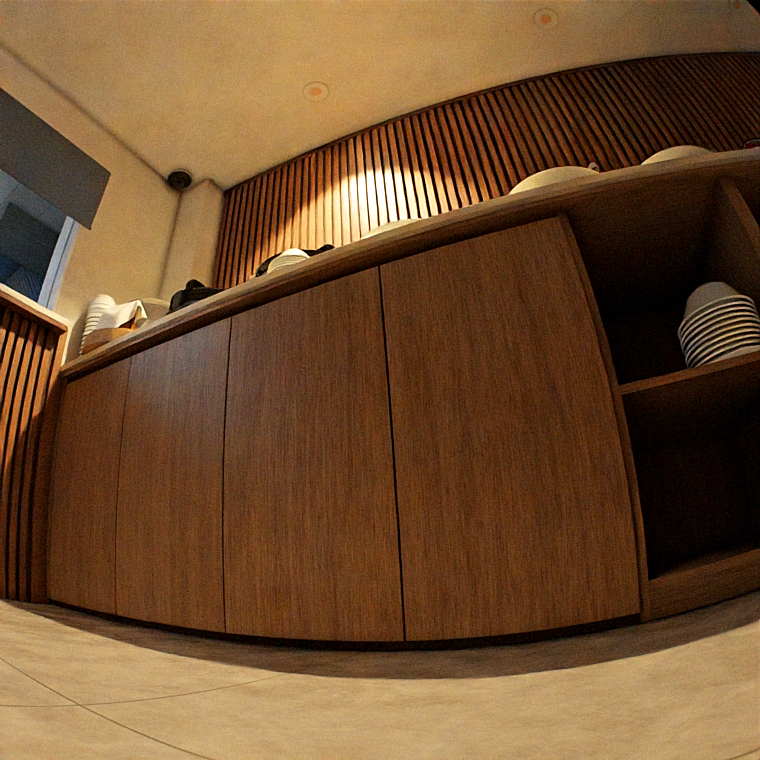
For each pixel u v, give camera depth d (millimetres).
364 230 2001
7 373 1387
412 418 943
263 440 1083
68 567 1281
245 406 1139
